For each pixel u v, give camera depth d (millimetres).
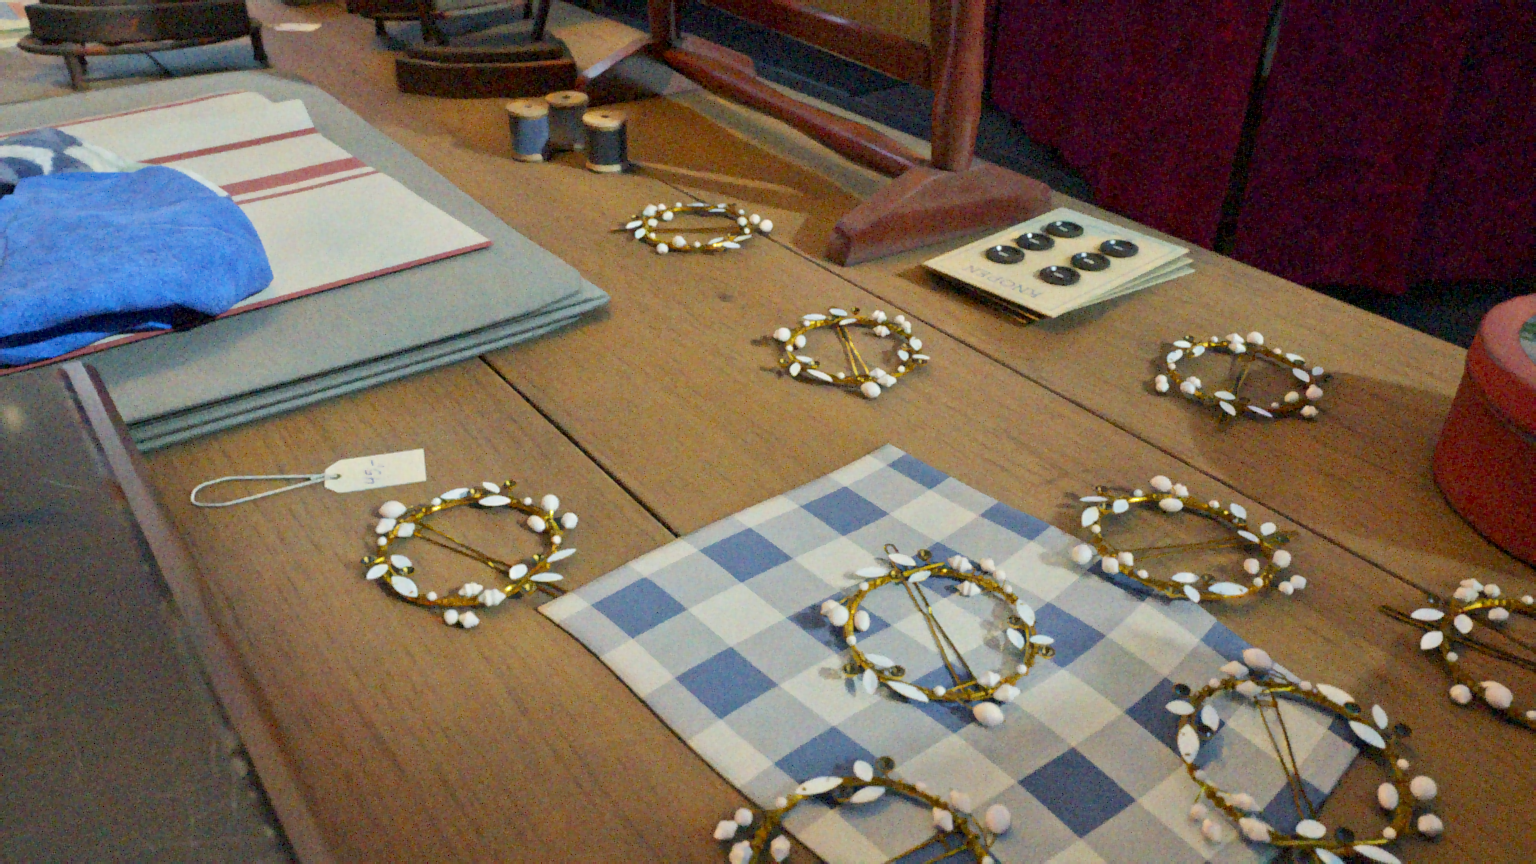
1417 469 456
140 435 448
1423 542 416
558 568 396
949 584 390
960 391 502
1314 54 2003
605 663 356
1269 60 3310
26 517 312
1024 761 325
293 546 403
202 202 511
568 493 433
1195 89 2169
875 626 372
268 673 351
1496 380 405
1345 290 2411
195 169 669
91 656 268
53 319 451
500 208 674
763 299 576
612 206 679
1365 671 359
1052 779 320
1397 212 2155
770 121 822
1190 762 318
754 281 594
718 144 777
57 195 536
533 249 588
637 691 345
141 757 242
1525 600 381
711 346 534
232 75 838
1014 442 468
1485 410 412
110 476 331
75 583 289
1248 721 339
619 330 546
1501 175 2189
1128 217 2553
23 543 303
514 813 308
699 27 4270
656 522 419
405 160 699
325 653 359
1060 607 381
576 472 445
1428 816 306
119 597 285
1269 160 2098
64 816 229
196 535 408
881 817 307
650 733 333
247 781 238
